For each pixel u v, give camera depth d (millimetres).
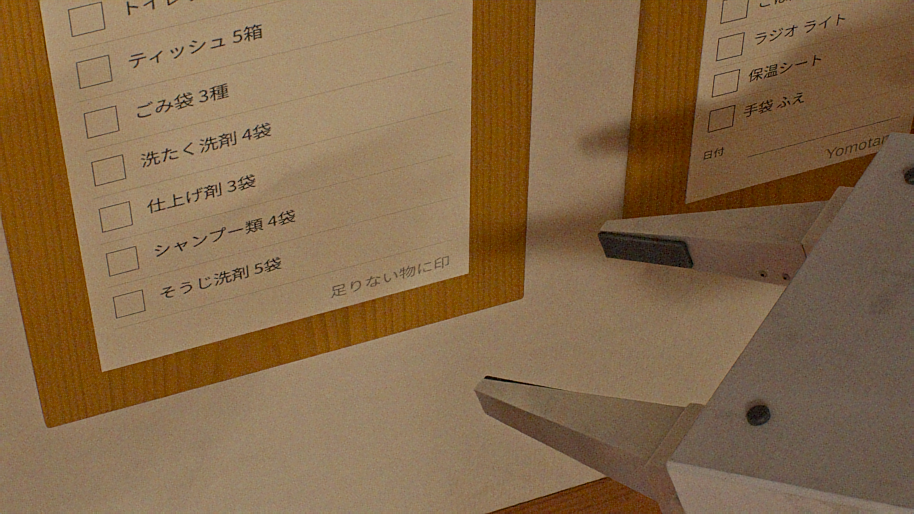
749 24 752
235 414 806
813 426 489
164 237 716
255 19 665
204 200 712
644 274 840
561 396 565
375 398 831
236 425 810
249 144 702
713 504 498
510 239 786
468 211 765
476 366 841
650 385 894
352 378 817
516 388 577
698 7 738
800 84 785
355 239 753
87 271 714
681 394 907
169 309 742
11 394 752
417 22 692
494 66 721
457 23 699
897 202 546
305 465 843
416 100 717
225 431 810
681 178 799
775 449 488
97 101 664
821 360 507
